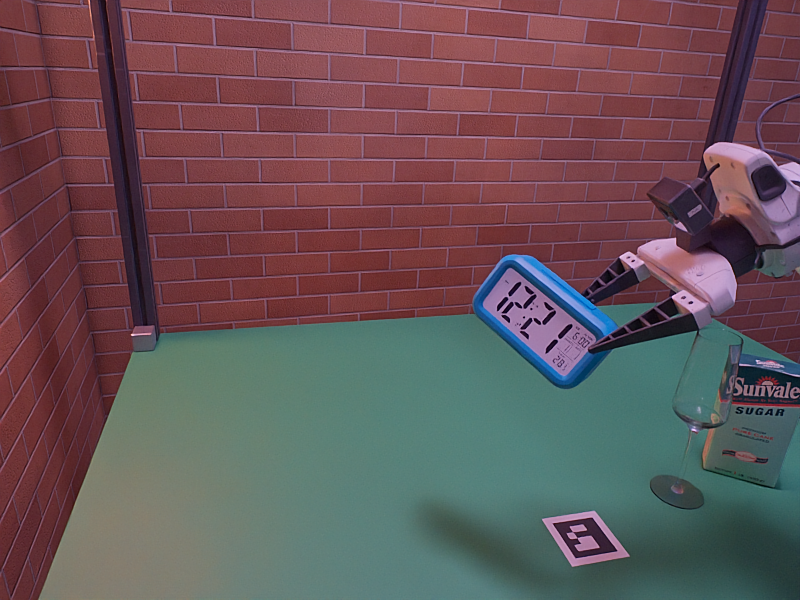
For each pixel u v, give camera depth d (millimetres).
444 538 670
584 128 1956
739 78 1238
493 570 630
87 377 1650
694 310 463
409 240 1918
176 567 613
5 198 1127
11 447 1076
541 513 717
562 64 1849
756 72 2077
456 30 1711
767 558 665
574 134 1954
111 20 899
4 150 1138
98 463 765
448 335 1200
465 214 1944
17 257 1169
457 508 718
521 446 847
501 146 1891
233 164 1665
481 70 1778
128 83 959
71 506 1419
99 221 1616
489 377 1039
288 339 1146
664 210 505
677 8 1895
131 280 1054
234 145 1647
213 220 1707
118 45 914
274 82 1617
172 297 1755
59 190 1495
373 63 1676
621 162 2050
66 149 1527
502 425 896
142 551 631
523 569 633
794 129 2225
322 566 624
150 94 1538
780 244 476
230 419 876
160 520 675
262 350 1096
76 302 1586
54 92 1473
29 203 1262
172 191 1644
